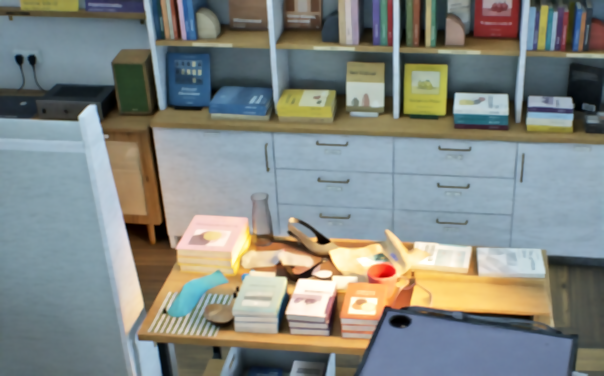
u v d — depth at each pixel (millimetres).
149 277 4769
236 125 4551
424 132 4455
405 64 4552
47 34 4909
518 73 4480
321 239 3551
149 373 3380
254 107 4558
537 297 3147
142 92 4679
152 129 4703
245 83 4909
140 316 3257
